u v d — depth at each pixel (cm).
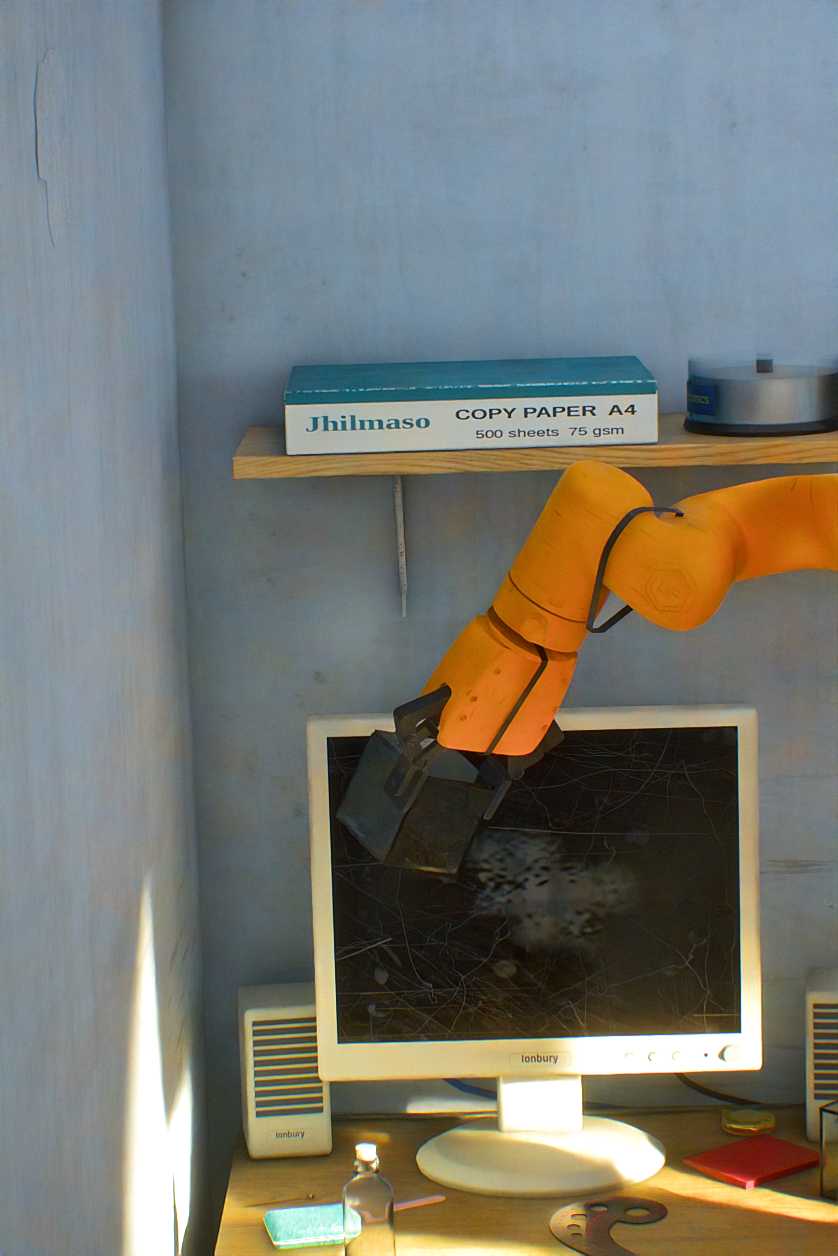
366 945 266.6
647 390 254.6
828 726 282.1
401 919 266.2
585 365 267.9
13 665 170.7
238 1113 288.3
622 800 264.4
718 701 281.7
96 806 207.3
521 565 240.2
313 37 272.4
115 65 232.0
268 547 279.7
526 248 275.3
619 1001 267.2
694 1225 257.1
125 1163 218.6
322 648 281.2
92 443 210.7
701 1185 266.1
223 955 285.8
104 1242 205.0
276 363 277.0
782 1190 264.4
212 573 280.1
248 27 272.3
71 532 197.9
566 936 266.3
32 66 185.4
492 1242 254.7
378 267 275.6
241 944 285.7
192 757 281.4
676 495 278.7
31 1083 173.2
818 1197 262.5
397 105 273.3
